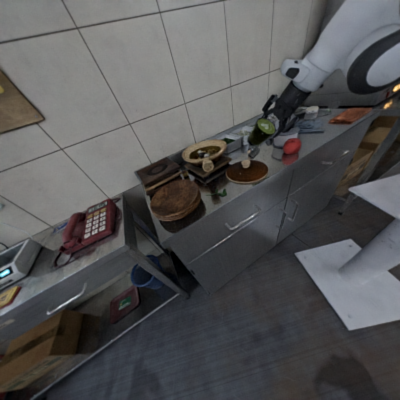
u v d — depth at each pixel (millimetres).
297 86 406
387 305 767
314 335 761
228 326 873
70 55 469
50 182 612
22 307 424
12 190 567
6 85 433
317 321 796
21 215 621
